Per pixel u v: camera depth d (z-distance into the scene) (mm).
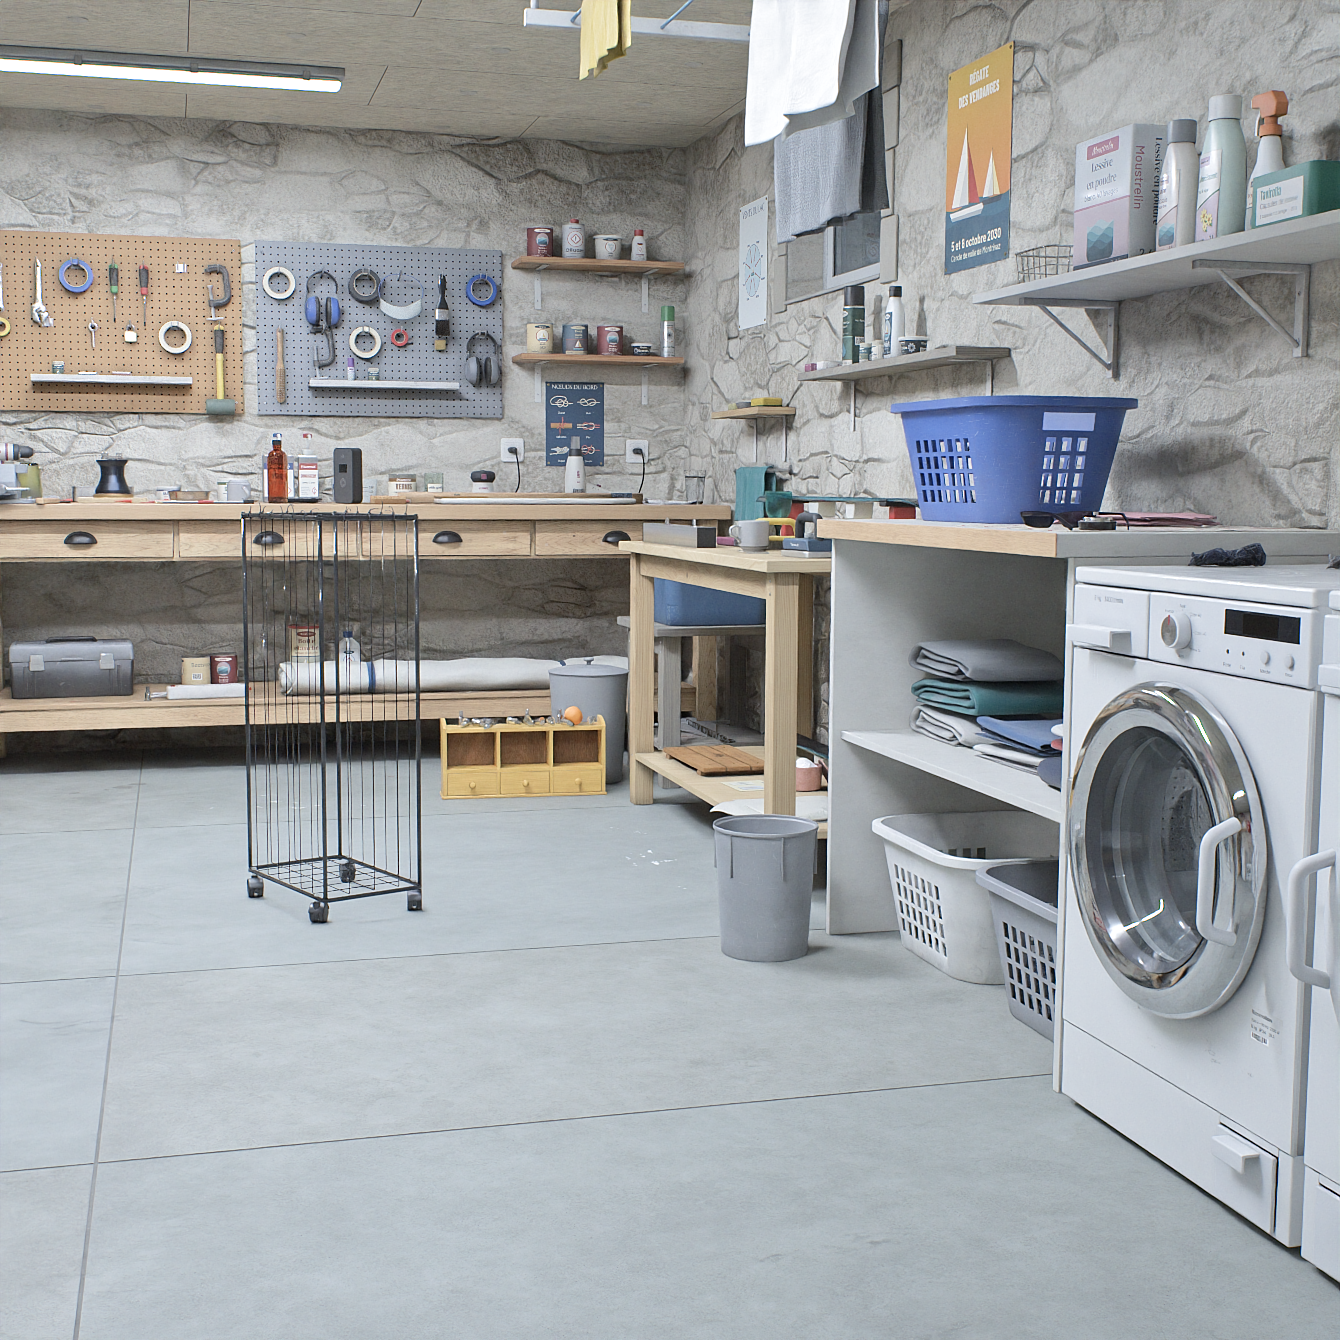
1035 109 4035
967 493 3433
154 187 6261
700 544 4790
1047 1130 2673
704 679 6334
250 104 6039
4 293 6141
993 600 3851
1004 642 3728
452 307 6562
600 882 4323
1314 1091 2165
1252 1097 2292
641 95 5866
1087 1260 2224
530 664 6236
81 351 6229
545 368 6704
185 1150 2574
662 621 5710
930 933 3564
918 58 4654
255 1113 2727
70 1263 2200
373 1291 2128
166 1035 3109
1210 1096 2386
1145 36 3576
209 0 4739
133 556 5772
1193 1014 2372
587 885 4289
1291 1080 2210
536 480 6739
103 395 6264
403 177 6489
